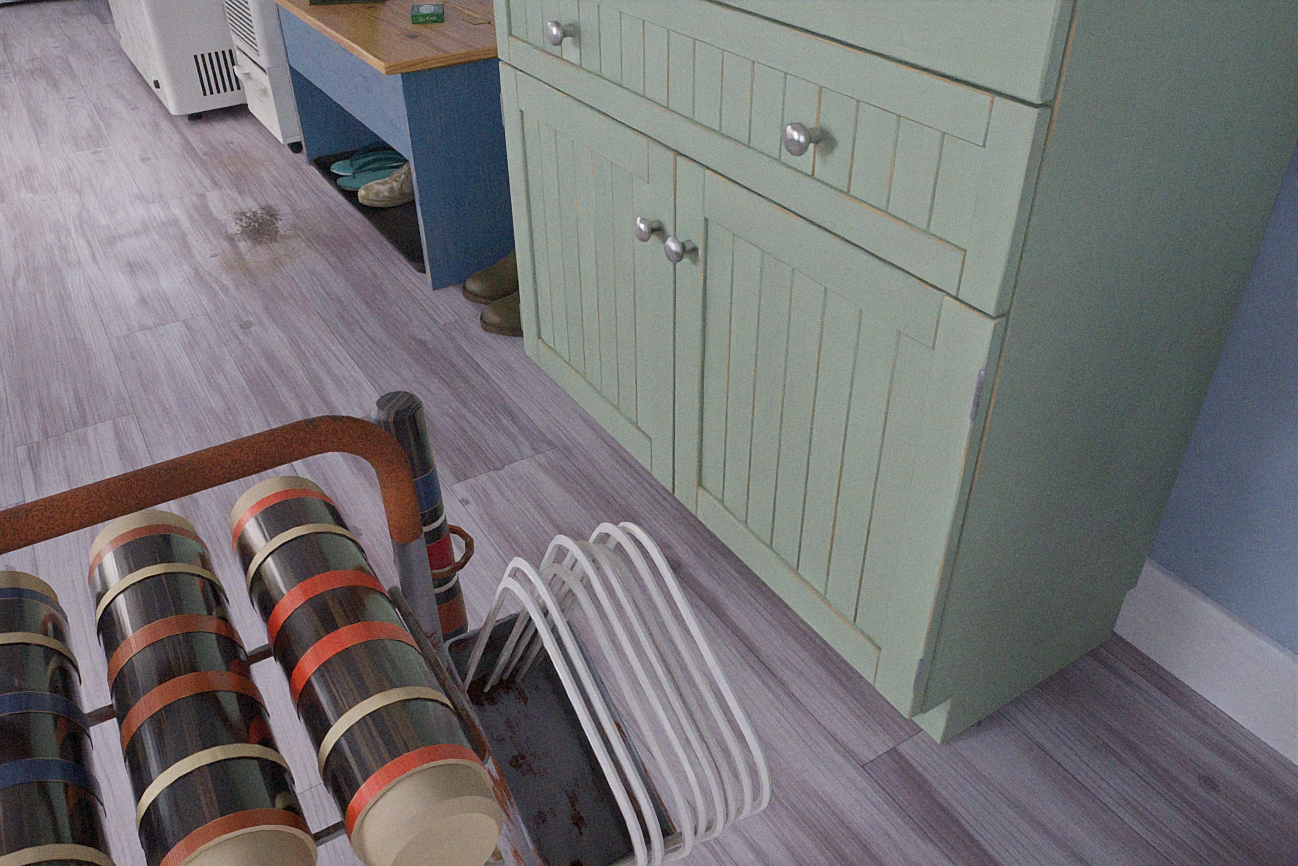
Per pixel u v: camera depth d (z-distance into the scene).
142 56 3.164
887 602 1.050
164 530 0.488
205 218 2.433
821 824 1.076
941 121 0.776
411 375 1.831
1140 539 1.171
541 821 0.639
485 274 2.042
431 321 1.996
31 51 3.777
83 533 1.477
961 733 1.171
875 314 0.914
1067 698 1.211
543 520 1.494
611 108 1.202
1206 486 1.134
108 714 0.466
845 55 0.842
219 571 1.409
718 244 1.110
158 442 1.666
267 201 2.515
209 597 0.460
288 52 2.527
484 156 2.015
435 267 2.078
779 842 1.059
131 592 0.450
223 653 0.429
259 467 0.439
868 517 1.032
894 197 0.855
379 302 2.064
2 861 0.340
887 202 0.866
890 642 1.056
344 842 1.063
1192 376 1.035
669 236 1.181
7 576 0.465
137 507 0.418
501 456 1.626
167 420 1.719
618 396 1.461
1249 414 1.062
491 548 1.444
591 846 0.638
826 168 0.918
